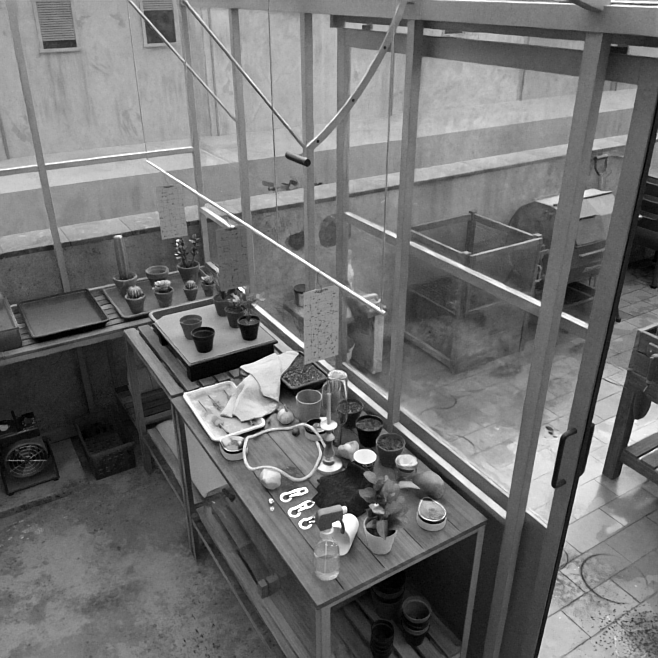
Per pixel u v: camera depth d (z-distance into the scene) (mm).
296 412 2291
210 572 2681
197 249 3469
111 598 2566
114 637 2411
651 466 2990
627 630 2438
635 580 2645
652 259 5709
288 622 2148
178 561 2732
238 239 1999
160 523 2924
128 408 3271
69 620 2475
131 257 3296
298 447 2117
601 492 3106
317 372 2431
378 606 2150
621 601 2554
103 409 3558
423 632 2043
